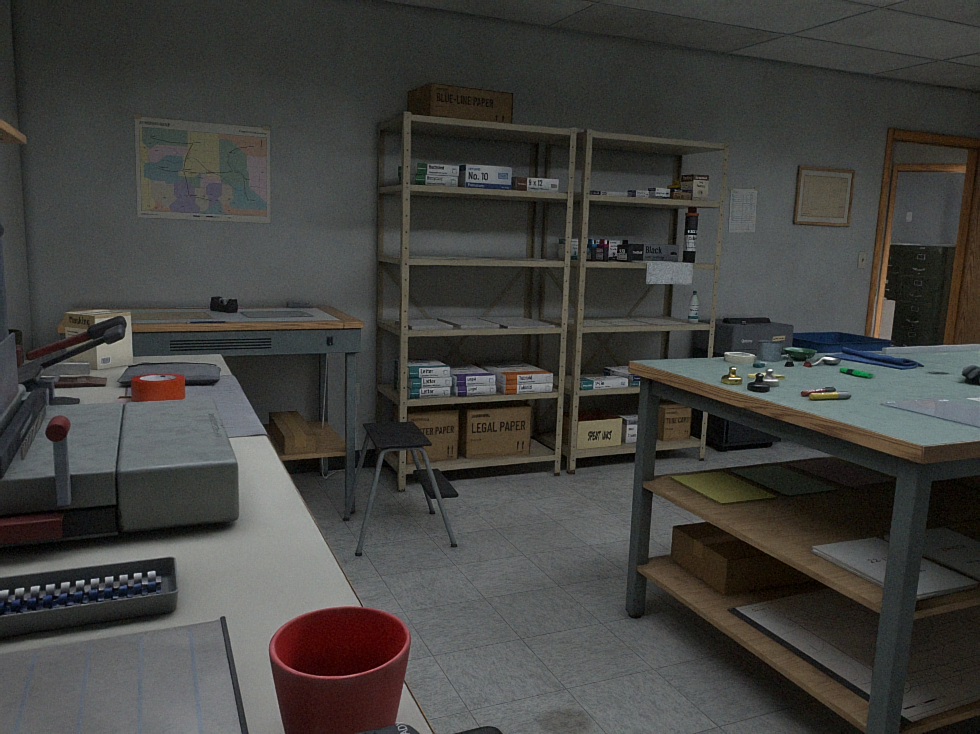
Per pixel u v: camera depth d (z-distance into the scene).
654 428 2.626
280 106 3.879
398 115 4.115
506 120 3.962
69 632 0.786
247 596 0.874
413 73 4.110
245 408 1.755
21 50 3.421
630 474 4.395
